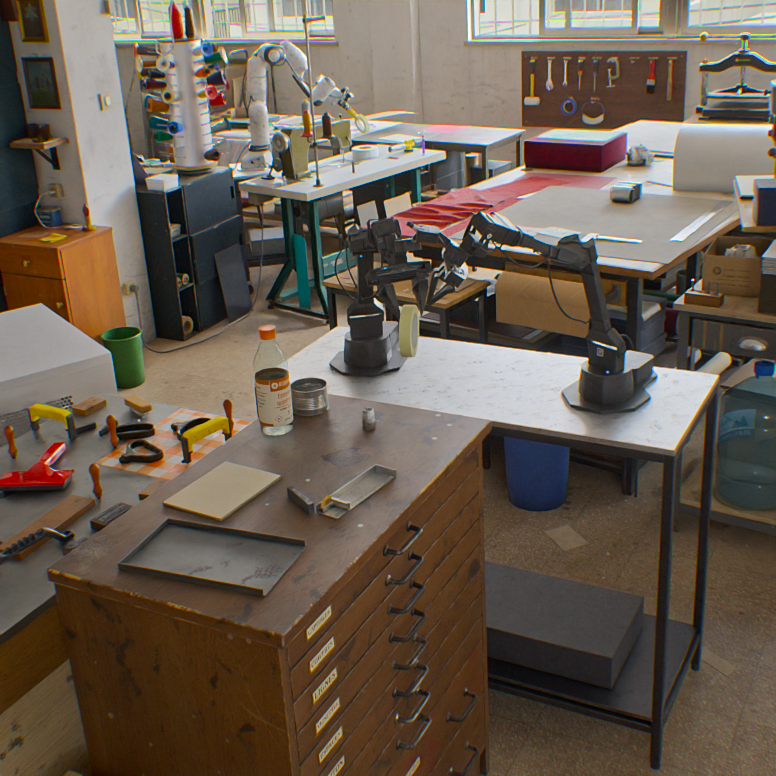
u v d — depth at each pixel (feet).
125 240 18.830
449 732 8.449
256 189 19.645
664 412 8.761
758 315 11.280
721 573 11.975
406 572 7.331
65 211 18.192
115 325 18.182
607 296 12.560
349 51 28.579
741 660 10.596
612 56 25.370
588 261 8.274
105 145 18.088
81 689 6.960
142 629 6.448
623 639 9.726
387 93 28.000
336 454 7.792
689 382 9.274
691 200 15.002
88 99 17.605
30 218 18.114
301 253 20.126
